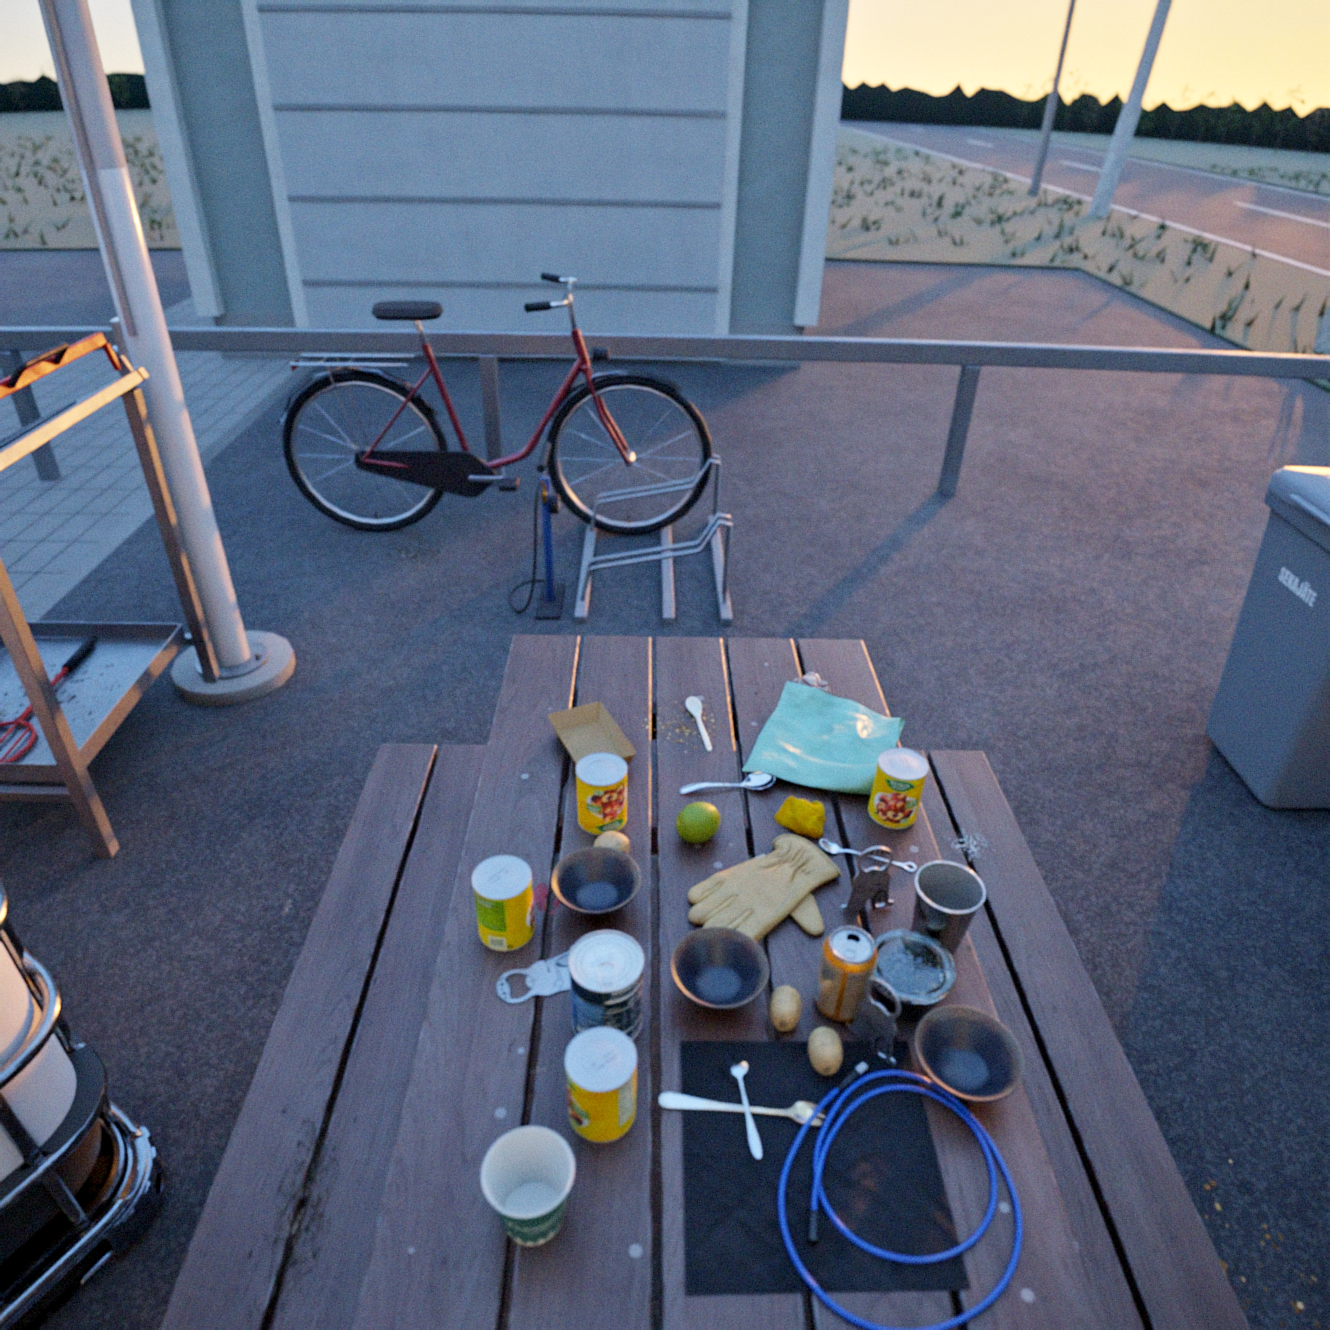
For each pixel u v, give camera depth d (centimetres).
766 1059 108.1
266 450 469.7
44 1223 139.7
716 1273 88.2
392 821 181.9
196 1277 111.6
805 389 579.8
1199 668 316.0
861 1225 92.2
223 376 578.3
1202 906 224.0
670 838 139.1
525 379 583.5
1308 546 229.1
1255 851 240.5
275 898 219.6
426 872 170.7
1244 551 397.2
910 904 129.0
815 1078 106.1
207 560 272.0
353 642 316.9
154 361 239.4
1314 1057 188.6
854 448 491.3
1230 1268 153.6
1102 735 282.3
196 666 291.7
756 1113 102.3
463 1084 104.5
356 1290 111.2
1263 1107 179.1
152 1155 157.0
